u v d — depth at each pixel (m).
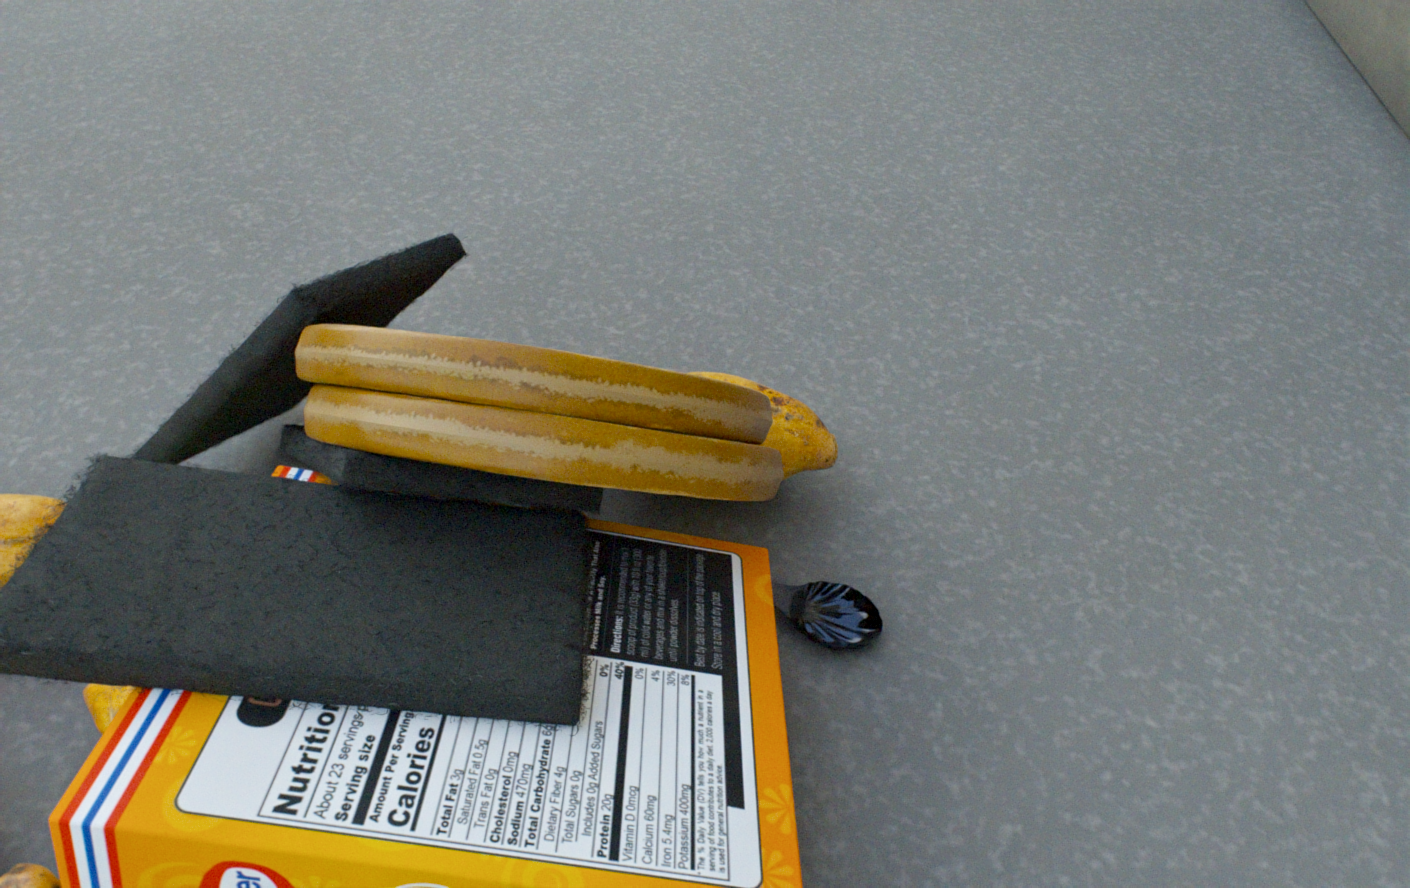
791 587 0.436
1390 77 0.794
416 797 0.254
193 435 0.420
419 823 0.248
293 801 0.246
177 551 0.294
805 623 0.430
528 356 0.297
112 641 0.262
